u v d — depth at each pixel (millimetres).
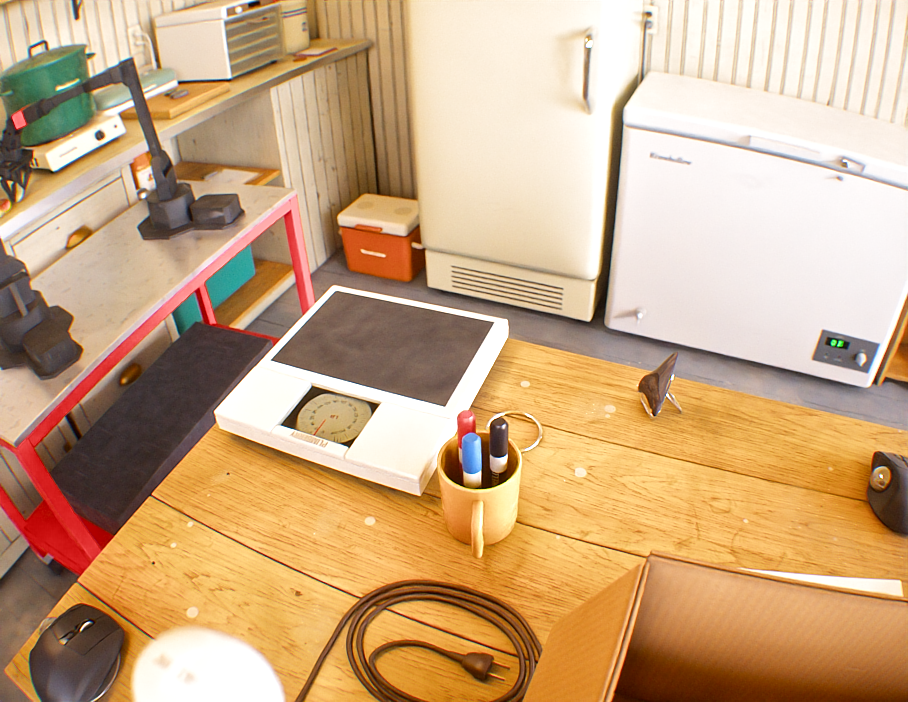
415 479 649
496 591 586
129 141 1623
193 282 1300
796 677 381
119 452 1418
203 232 1438
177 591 575
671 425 761
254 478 707
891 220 1597
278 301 2531
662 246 1997
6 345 1049
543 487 693
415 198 3074
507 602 576
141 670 160
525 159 1981
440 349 817
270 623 553
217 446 748
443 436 699
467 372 781
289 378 779
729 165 1748
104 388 1716
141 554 609
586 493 683
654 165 1852
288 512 668
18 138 1250
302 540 637
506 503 597
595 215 2018
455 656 518
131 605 554
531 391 822
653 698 469
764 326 1996
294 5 2320
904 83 1833
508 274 2328
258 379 778
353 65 2585
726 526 631
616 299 2184
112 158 1524
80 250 1412
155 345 1903
